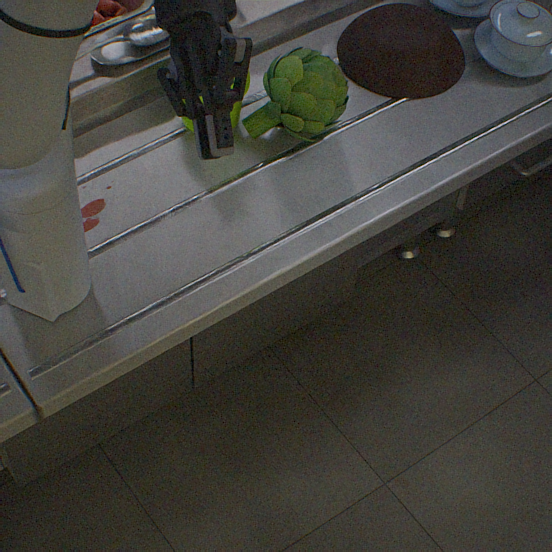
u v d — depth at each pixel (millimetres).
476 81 1425
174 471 1983
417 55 1376
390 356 2164
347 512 1952
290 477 1990
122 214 1251
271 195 1281
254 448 2022
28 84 870
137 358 1148
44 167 1010
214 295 1189
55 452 1779
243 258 1218
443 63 1392
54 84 880
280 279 1222
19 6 811
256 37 1422
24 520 1901
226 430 2042
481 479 2006
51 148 949
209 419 2055
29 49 842
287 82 1258
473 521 1952
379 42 1383
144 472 1978
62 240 1071
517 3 1420
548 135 1400
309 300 1967
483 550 1917
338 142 1340
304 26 1476
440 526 1943
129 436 2022
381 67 1382
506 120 1379
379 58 1382
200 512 1936
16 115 894
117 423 1843
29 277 1099
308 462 2011
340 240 1248
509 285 2288
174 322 1164
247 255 1221
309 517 1942
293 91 1264
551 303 2266
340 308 2228
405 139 1350
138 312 1166
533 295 2276
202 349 1847
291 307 1942
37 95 882
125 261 1210
